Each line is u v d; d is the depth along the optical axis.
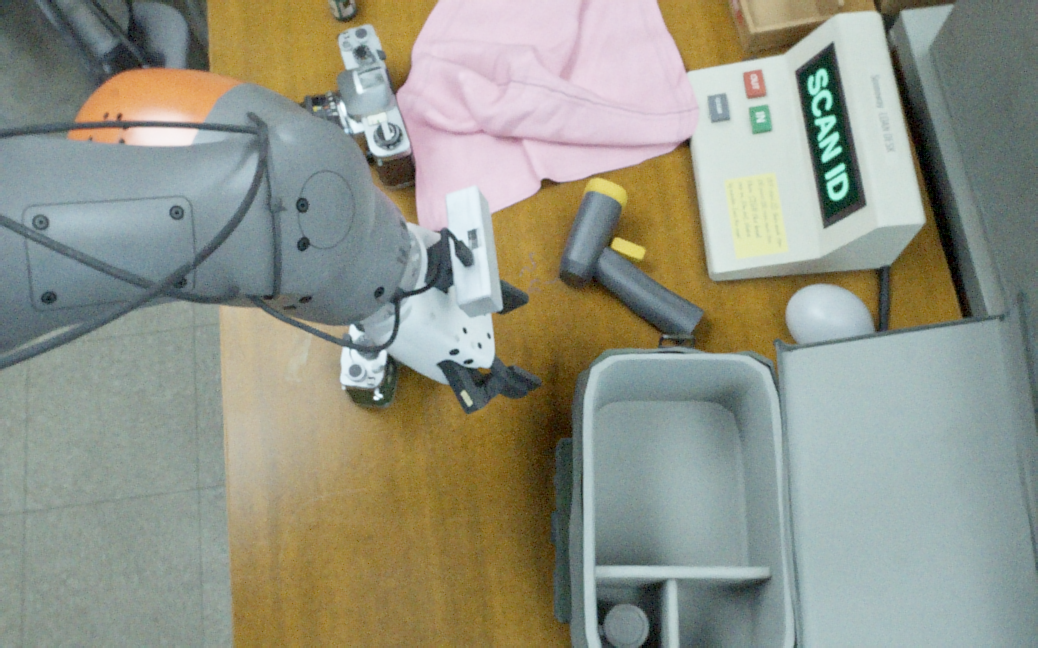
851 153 0.891
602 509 0.880
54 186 0.472
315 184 0.549
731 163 0.959
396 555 0.881
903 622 0.711
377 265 0.651
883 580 0.723
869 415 0.764
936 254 0.961
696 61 1.030
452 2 1.053
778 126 0.961
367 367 0.861
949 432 0.732
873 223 0.865
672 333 0.916
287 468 0.906
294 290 0.564
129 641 1.730
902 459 0.743
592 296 0.952
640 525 0.875
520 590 0.870
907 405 0.752
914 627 0.706
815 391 0.790
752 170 0.953
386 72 0.935
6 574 1.768
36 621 1.743
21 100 1.524
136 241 0.491
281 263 0.538
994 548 0.692
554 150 0.991
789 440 0.779
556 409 0.919
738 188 0.949
